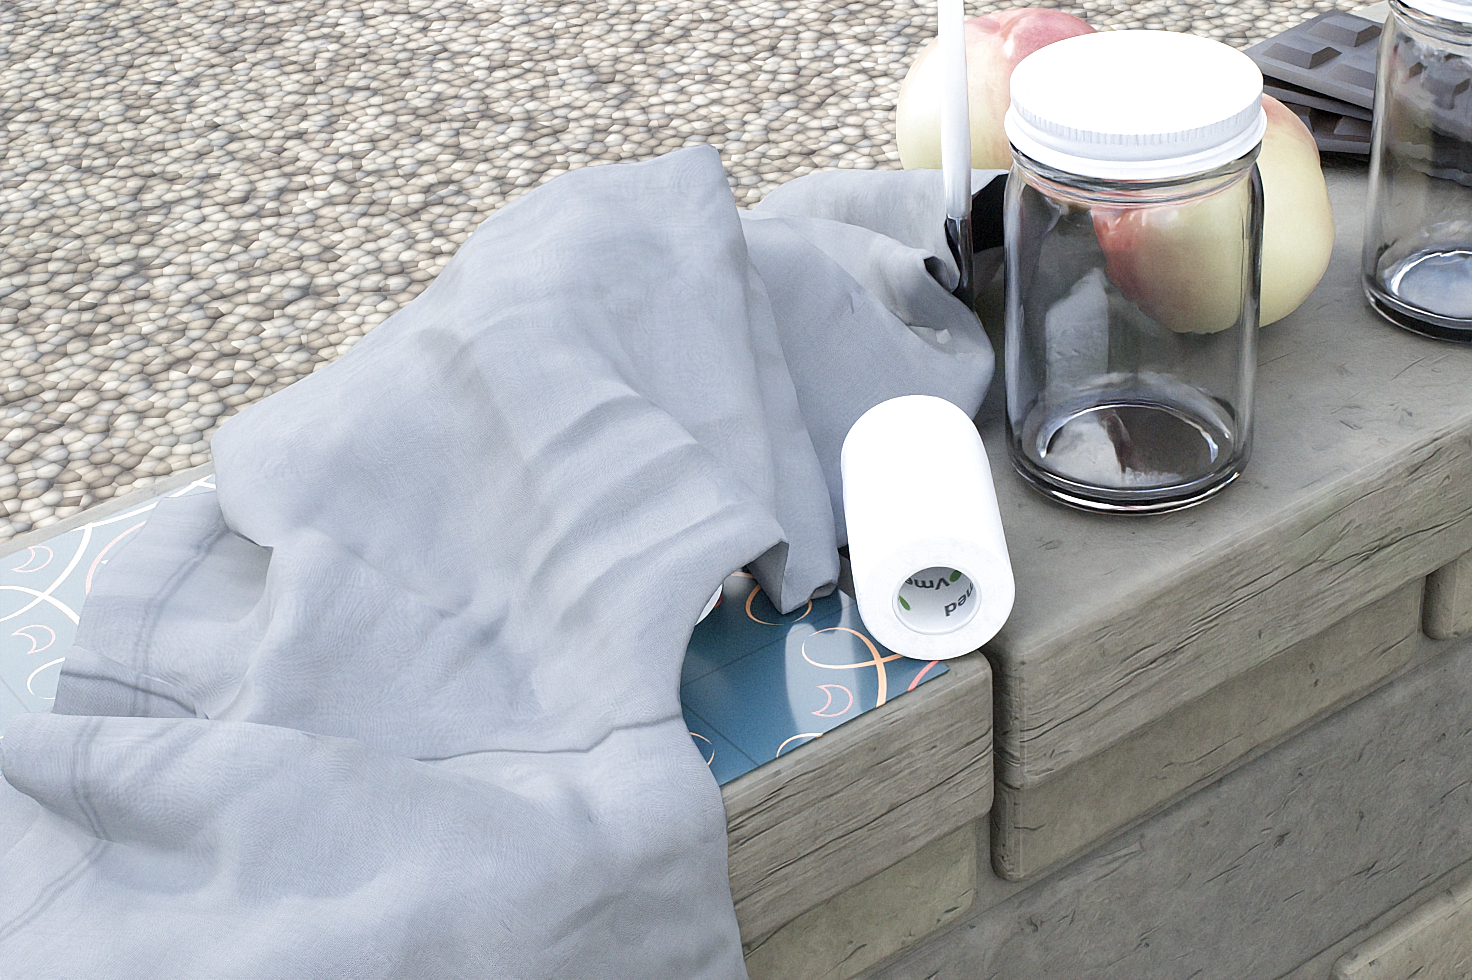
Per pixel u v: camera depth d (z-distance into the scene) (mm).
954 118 828
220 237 2022
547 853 678
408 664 732
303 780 683
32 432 1793
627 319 792
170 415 1800
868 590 730
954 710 744
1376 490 822
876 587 730
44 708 754
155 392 1827
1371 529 830
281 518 766
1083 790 840
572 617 733
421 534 772
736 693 739
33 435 1789
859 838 743
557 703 727
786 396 824
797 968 791
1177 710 811
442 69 2263
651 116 2155
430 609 739
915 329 867
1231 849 917
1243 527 796
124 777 685
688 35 2290
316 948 651
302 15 2386
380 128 2170
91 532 830
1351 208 962
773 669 747
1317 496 809
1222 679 816
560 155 2104
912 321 868
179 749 688
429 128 2164
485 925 667
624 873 687
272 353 1863
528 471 751
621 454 743
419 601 740
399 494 775
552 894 676
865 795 737
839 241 913
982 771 764
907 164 948
